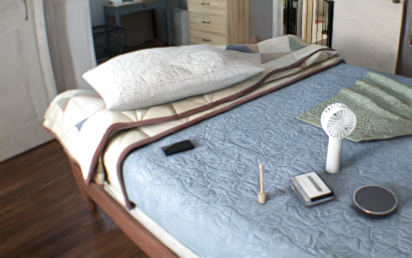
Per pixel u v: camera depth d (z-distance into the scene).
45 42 1.799
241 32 4.037
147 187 0.856
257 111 1.256
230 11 3.780
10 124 1.720
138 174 0.884
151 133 1.032
